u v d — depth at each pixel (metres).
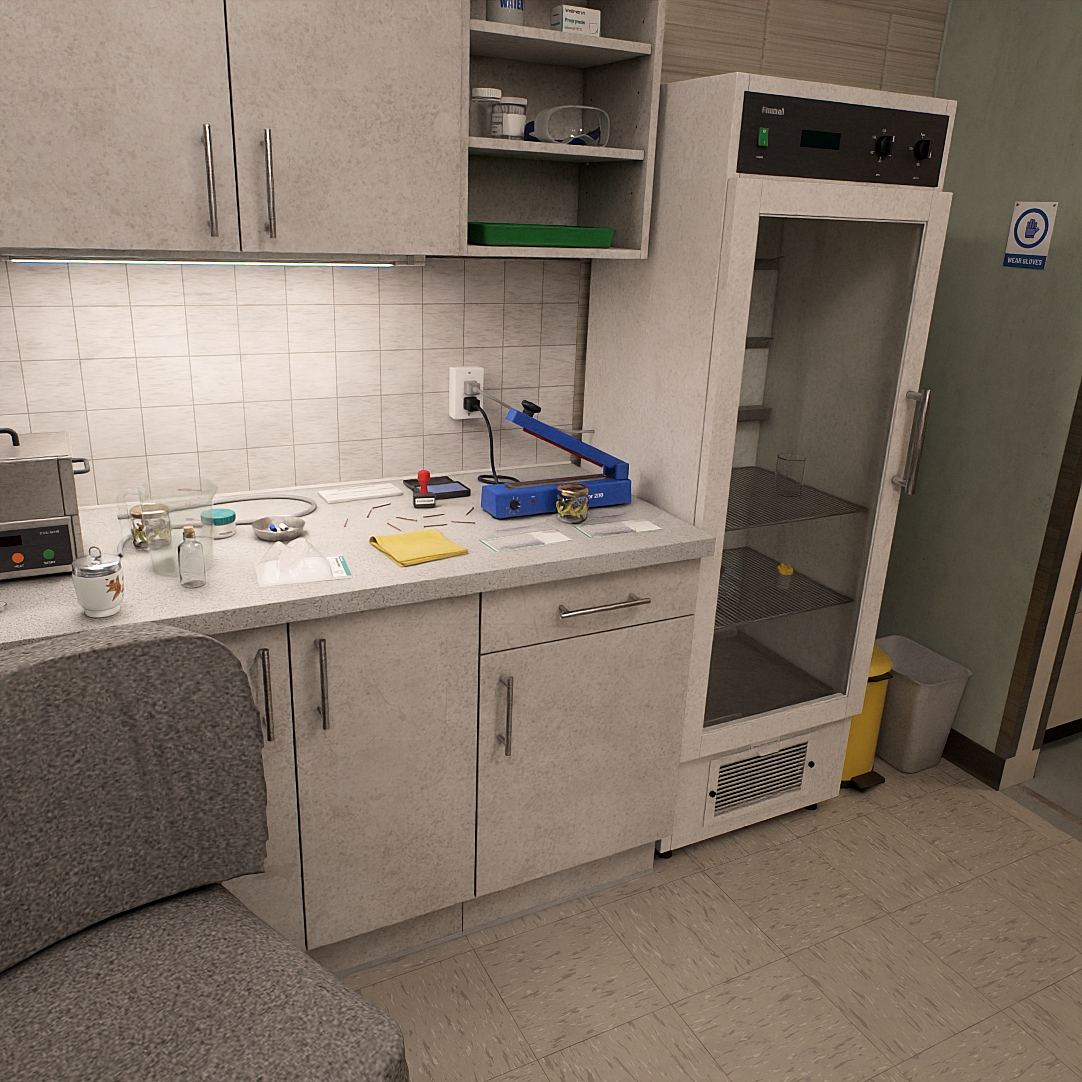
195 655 1.268
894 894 2.227
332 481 2.109
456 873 1.893
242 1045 1.108
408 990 1.894
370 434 2.115
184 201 1.514
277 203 1.580
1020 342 2.431
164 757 1.274
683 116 1.836
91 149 1.433
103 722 1.229
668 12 2.135
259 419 1.990
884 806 2.561
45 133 1.400
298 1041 1.117
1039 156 2.325
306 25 1.516
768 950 2.039
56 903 1.225
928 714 2.635
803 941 2.069
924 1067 1.772
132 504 1.921
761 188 1.751
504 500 1.917
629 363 2.115
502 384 2.229
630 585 1.866
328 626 1.587
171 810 1.294
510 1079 1.711
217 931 1.278
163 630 1.277
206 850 1.326
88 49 1.392
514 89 2.008
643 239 1.949
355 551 1.719
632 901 2.166
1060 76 2.254
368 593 1.560
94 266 1.758
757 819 2.384
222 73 1.482
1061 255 2.305
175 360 1.876
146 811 1.280
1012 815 2.547
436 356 2.130
